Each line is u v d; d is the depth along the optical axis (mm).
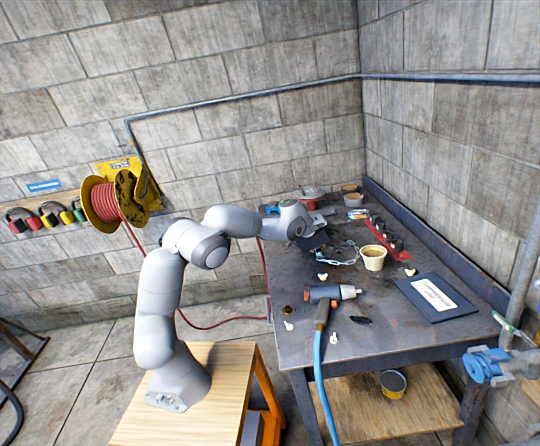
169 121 1676
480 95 827
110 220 1589
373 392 1307
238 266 2231
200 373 995
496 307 895
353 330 931
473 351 546
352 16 1480
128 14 1415
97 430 1625
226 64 1552
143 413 980
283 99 1657
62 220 1831
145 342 785
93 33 1443
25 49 1456
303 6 1445
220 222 822
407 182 1389
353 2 1450
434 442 1320
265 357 1860
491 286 895
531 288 813
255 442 1236
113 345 2164
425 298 980
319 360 840
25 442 1626
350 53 1563
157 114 1653
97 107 1613
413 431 1150
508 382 494
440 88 989
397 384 1254
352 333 921
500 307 877
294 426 1477
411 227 1340
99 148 1724
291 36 1506
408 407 1229
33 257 2069
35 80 1527
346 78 1590
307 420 1026
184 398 952
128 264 2155
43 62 1489
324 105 1688
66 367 2054
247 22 1463
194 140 1739
